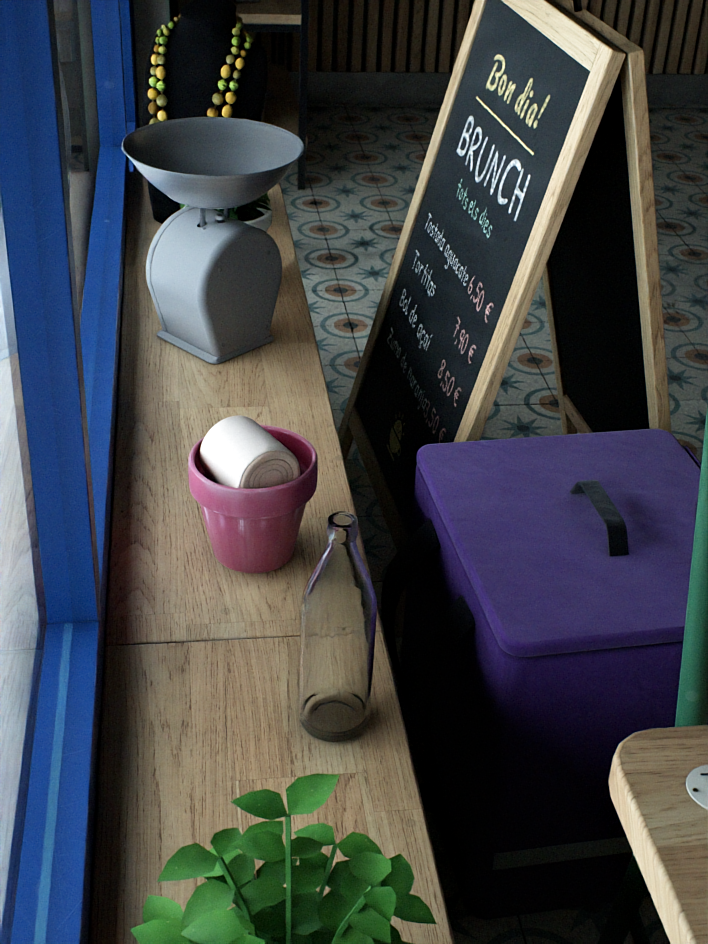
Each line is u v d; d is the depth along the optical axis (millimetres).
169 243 1821
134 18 3378
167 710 1252
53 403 1147
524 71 1924
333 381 2845
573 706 1472
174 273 1812
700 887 759
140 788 1166
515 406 2785
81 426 1163
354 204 3762
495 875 1602
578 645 1423
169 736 1222
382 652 1339
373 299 3215
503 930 1636
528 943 1621
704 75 4714
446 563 1629
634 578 1519
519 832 1568
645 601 1483
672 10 4555
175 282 1815
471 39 2140
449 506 1631
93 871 1086
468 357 1976
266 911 867
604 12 4537
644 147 1734
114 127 2473
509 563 1533
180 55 2184
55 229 1063
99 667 1255
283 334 1950
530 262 1797
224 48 2157
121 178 2341
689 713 1234
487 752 1510
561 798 1551
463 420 1946
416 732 1863
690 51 4641
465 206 2074
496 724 1478
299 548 1487
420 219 2268
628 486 1689
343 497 1581
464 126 2128
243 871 841
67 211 1075
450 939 1043
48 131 1020
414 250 2276
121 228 2143
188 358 1871
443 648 1541
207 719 1244
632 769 838
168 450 1655
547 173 1799
